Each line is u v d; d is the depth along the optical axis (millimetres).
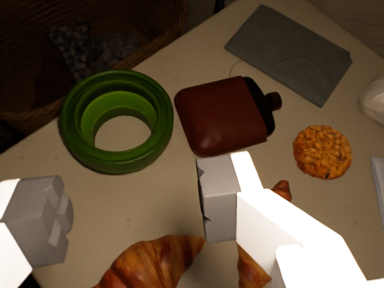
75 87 364
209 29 508
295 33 509
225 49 495
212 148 398
